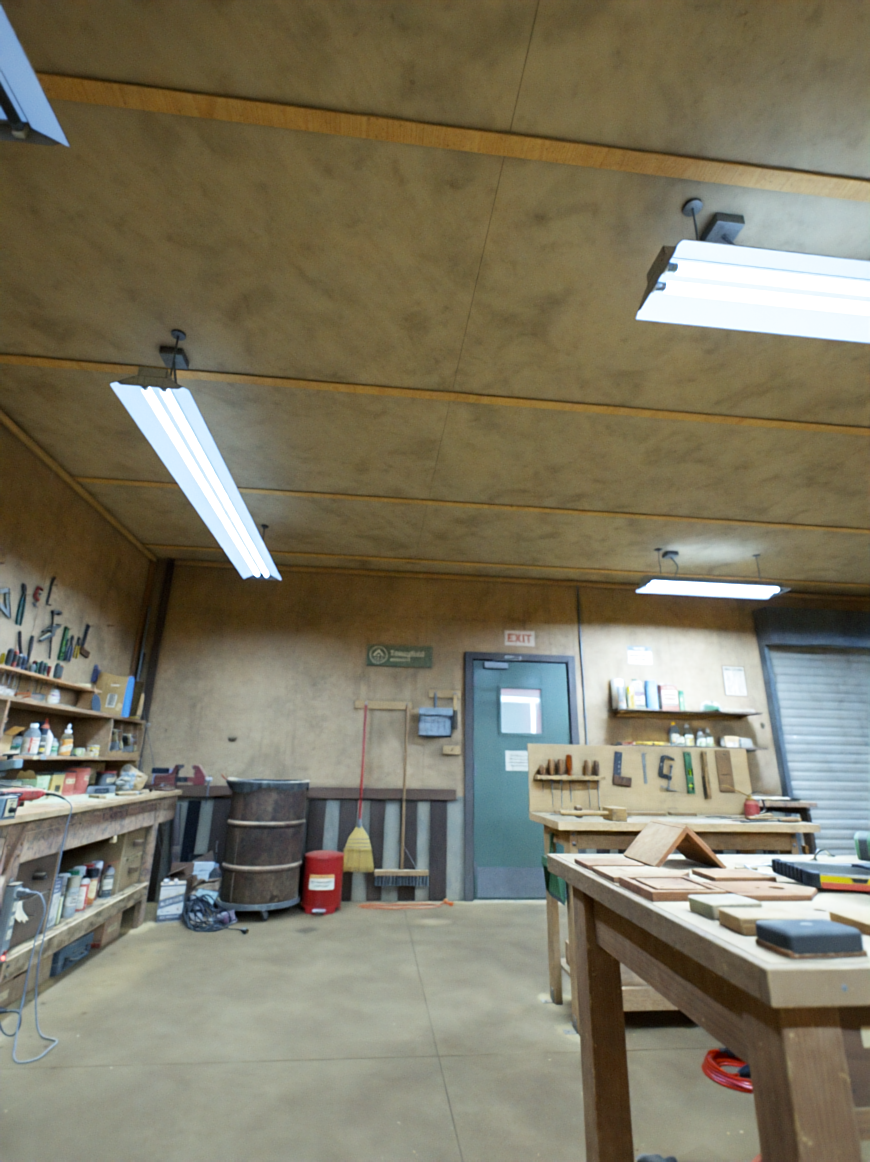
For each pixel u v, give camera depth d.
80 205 1.899
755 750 5.145
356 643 5.224
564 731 5.188
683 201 1.843
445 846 4.762
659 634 5.576
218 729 4.867
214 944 3.461
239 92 1.567
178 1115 1.800
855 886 1.173
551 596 5.575
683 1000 1.034
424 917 4.162
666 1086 2.021
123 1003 2.607
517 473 3.588
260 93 1.569
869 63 1.474
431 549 4.896
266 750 4.858
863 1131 0.743
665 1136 1.747
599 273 2.119
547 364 2.606
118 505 4.165
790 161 1.716
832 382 2.687
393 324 2.387
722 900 0.980
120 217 1.938
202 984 2.846
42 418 3.107
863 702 5.561
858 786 5.260
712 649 5.589
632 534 4.492
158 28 1.433
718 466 3.455
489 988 2.870
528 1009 2.634
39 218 1.948
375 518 4.296
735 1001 0.891
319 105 1.595
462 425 3.090
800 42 1.435
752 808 3.016
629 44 1.446
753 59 1.471
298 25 1.422
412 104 1.587
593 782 3.095
